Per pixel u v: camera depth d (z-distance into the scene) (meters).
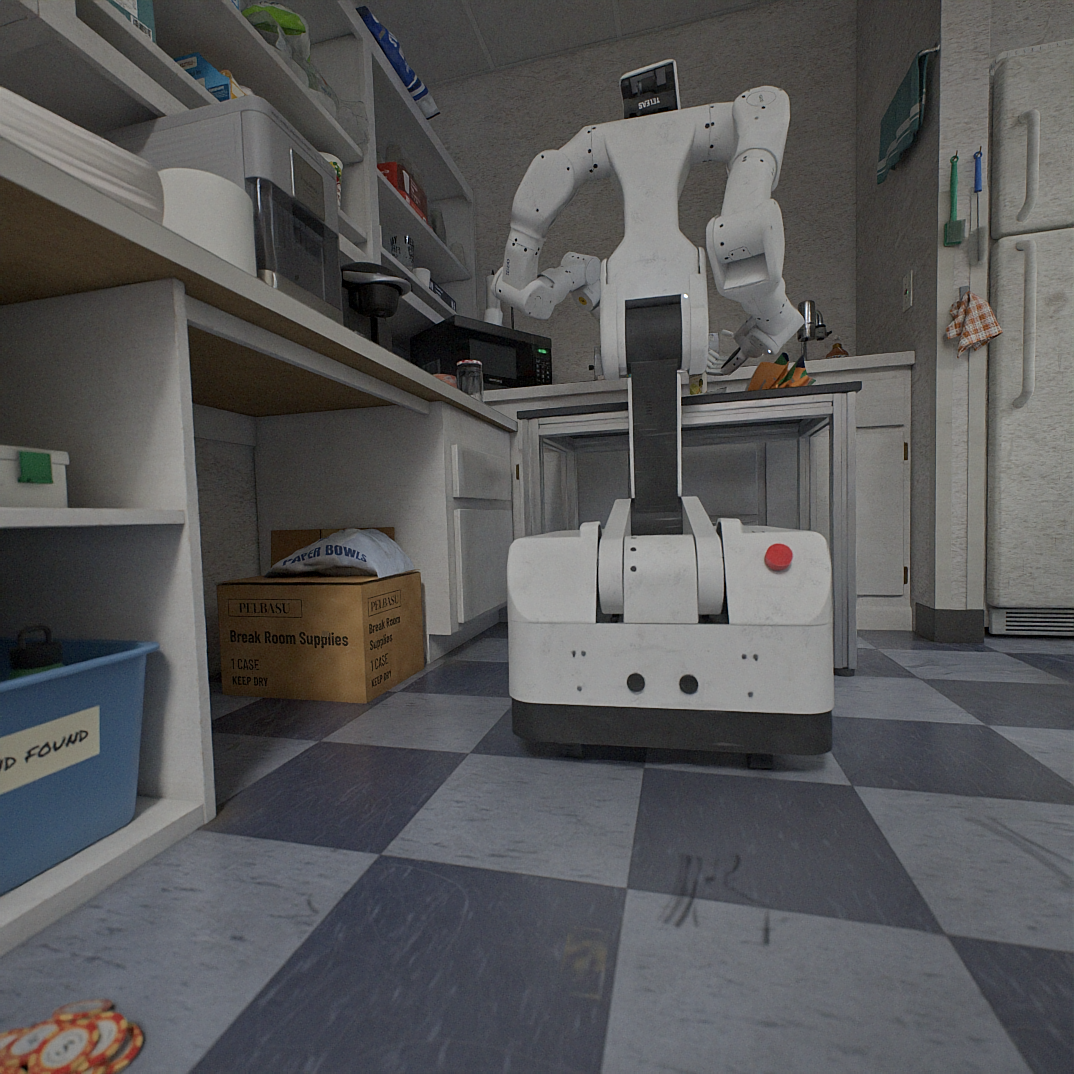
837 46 2.383
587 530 0.970
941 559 1.689
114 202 0.637
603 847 0.703
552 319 2.753
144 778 0.813
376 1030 0.462
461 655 1.716
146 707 0.805
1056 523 1.635
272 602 1.340
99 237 0.649
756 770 0.899
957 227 1.622
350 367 1.209
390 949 0.548
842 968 0.510
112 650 0.776
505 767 0.937
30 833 0.623
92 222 0.617
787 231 2.469
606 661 0.896
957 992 0.482
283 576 1.465
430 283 2.543
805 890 0.615
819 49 2.401
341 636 1.297
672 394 1.208
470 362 1.848
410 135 2.364
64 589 0.832
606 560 0.910
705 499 2.015
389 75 2.007
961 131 1.621
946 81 1.624
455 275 2.774
